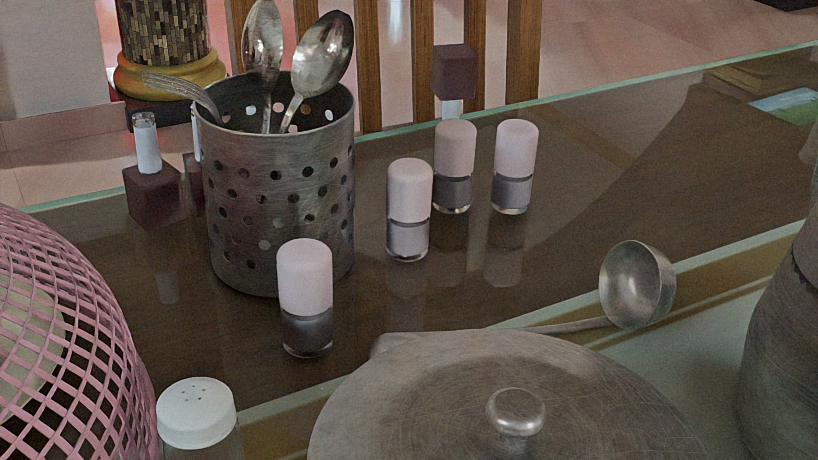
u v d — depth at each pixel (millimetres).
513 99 1209
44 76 2312
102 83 2399
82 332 378
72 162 2266
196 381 364
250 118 565
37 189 2140
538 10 1157
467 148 598
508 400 321
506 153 603
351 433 335
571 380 359
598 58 3054
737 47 3199
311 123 570
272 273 523
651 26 3376
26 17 2217
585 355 383
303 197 500
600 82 2861
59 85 2343
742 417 438
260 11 526
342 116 548
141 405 407
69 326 375
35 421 329
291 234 510
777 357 399
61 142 2363
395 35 3192
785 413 400
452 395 348
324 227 519
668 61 3050
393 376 362
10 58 2247
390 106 2640
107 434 358
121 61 2470
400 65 2936
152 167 583
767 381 407
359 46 1077
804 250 391
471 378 357
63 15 2259
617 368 378
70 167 2243
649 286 526
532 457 319
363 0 1055
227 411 356
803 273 388
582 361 376
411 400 345
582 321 517
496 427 315
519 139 594
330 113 658
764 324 413
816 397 382
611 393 354
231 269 532
